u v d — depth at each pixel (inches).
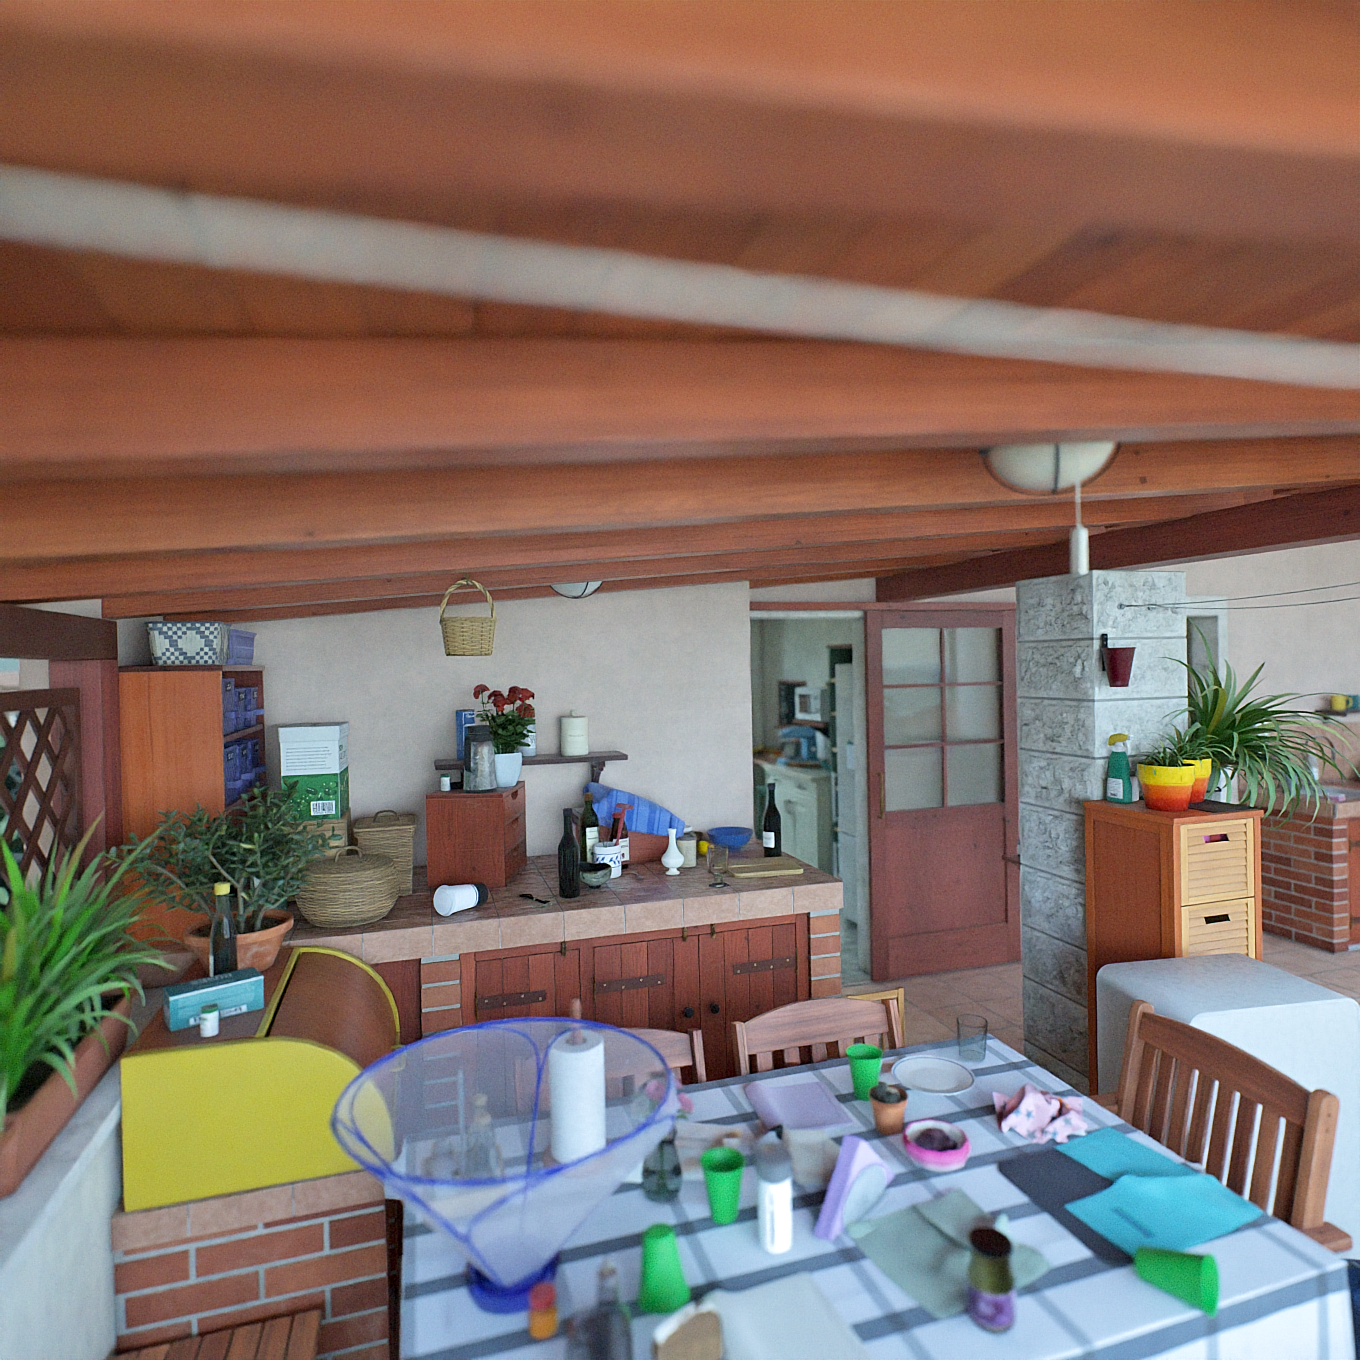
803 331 40.99
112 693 94.78
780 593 183.92
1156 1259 54.27
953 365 44.60
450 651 109.93
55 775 84.50
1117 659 122.99
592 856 128.40
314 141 15.03
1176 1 17.61
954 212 20.19
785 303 11.34
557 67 13.83
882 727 189.20
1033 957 140.59
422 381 36.62
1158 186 19.95
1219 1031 87.72
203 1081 71.31
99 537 54.20
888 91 15.60
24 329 32.02
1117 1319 52.09
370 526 59.07
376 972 100.27
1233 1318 53.61
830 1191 61.39
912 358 43.86
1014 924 199.91
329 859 108.63
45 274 28.11
